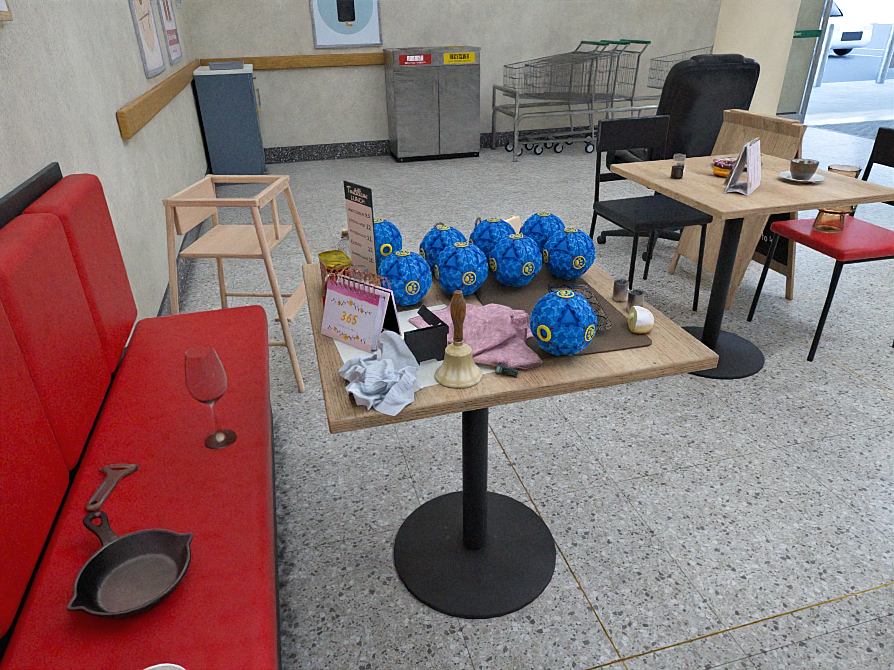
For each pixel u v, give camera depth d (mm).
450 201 4730
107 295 1627
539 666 1361
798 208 1933
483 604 1489
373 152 6297
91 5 2334
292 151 6087
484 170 5632
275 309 3050
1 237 1202
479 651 1396
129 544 1062
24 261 1158
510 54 6233
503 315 1107
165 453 1325
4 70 1477
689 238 3210
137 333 1836
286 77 5793
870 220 4108
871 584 1536
